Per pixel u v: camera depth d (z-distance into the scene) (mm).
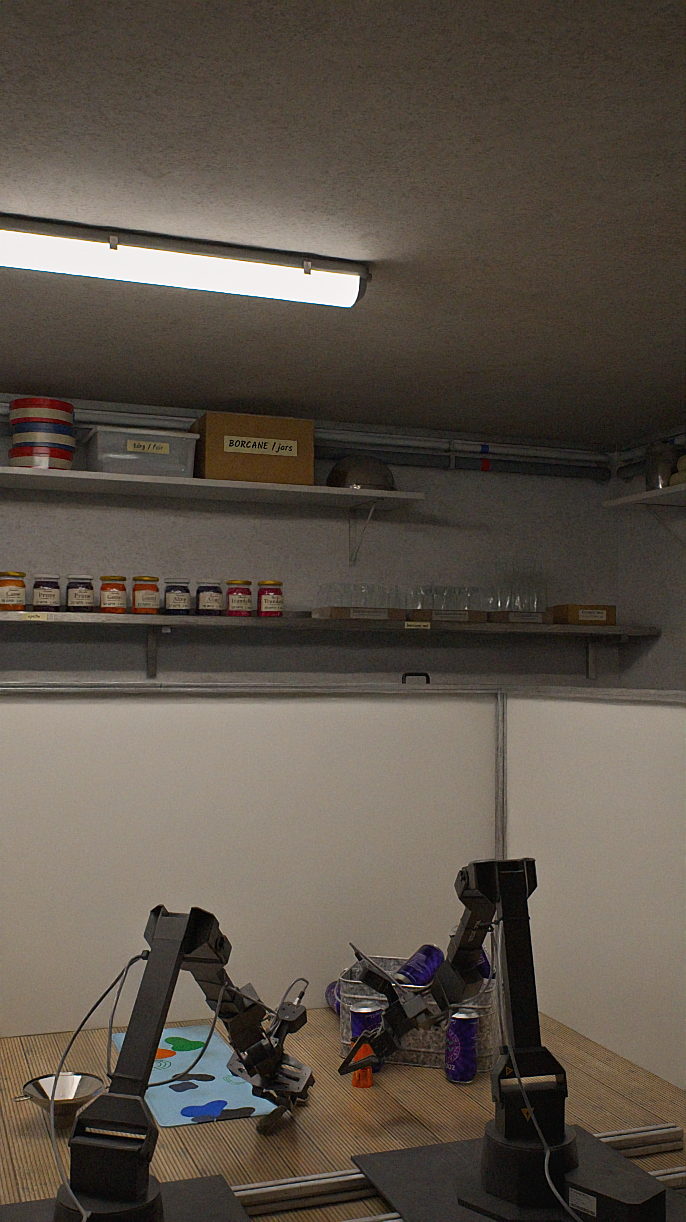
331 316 2439
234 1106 2013
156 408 3291
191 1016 2507
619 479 3806
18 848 2401
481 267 2131
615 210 1859
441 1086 2125
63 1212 1386
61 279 2220
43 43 1374
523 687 2657
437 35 1348
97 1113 1448
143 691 2481
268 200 1833
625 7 1287
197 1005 2512
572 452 3716
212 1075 2164
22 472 2930
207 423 3114
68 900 2430
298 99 1504
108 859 2461
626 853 2298
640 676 3670
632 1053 2262
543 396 3140
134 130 1596
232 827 2554
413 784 2702
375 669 3499
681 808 2140
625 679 3746
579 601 3745
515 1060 1619
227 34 1351
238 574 3367
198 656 3318
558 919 2529
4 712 2403
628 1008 2279
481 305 2355
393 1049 1867
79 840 2443
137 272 1982
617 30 1334
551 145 1630
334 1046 2343
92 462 3086
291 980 2585
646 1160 1813
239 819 2560
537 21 1317
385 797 2678
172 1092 2076
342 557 3478
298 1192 1642
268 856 2579
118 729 2480
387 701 2689
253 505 3391
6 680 3138
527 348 2669
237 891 2552
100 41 1368
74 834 2440
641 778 2258
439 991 1923
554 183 1758
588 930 2418
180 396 3181
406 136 1607
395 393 3122
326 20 1319
